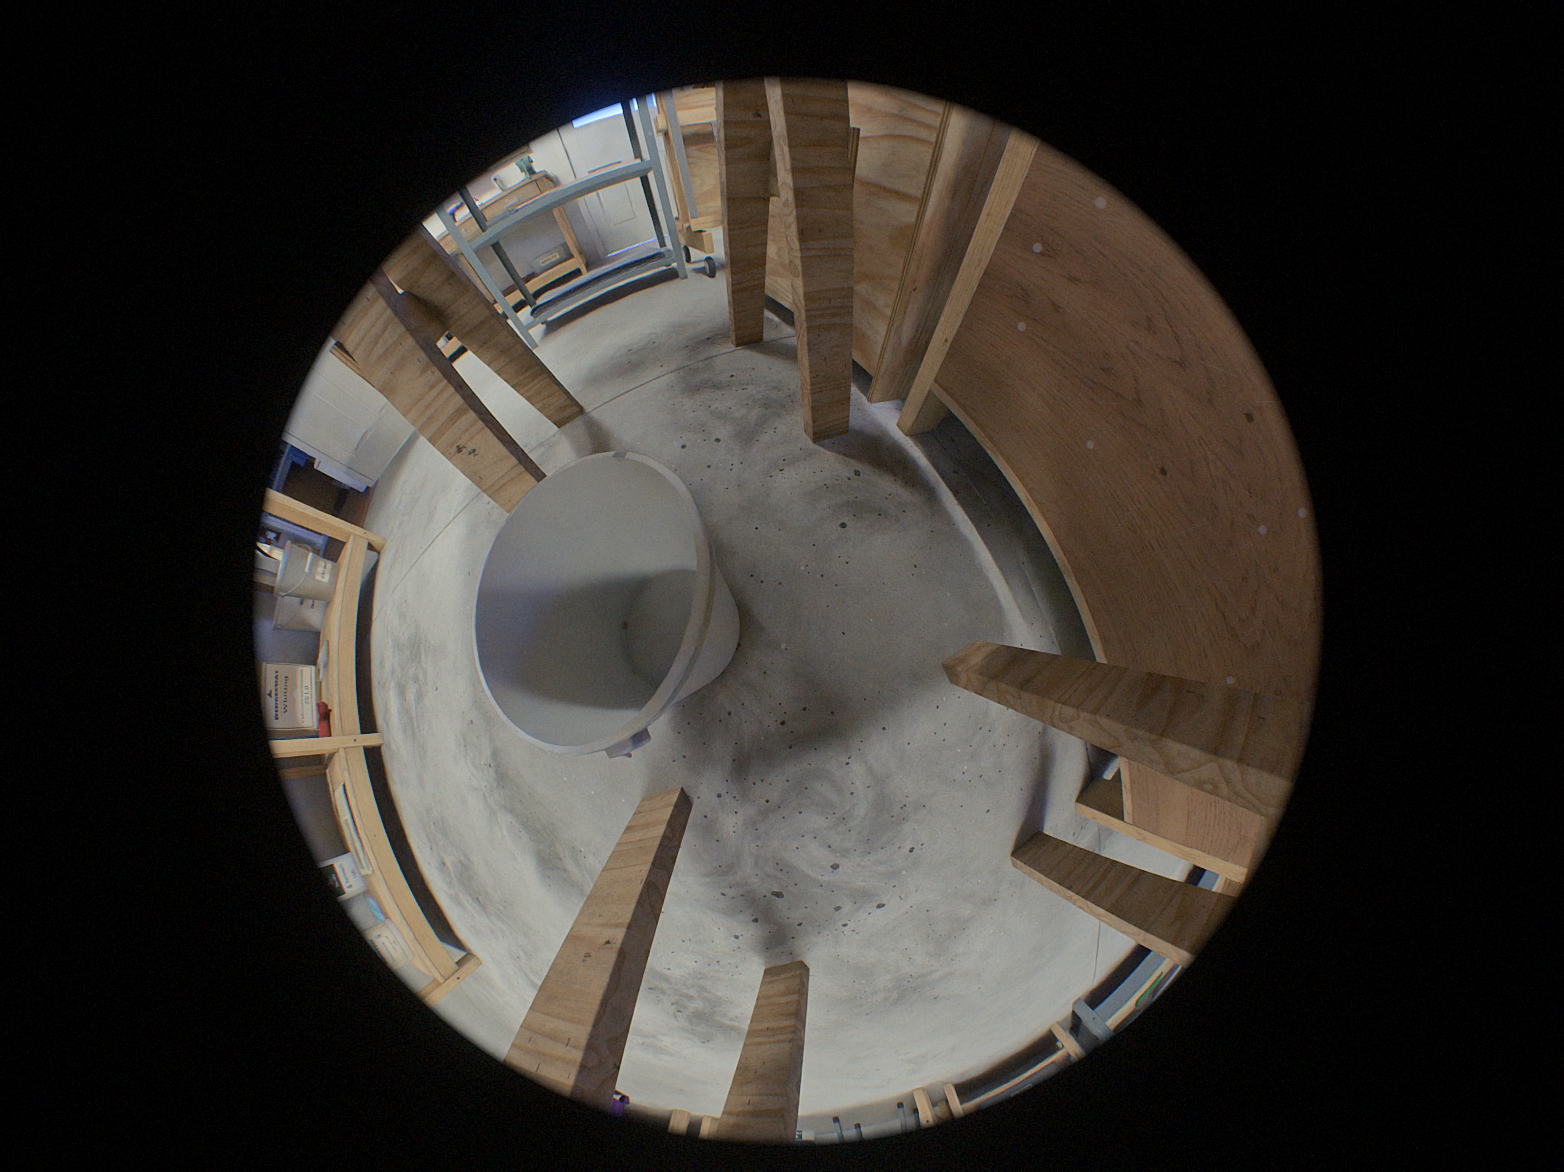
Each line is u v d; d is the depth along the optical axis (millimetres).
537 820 319
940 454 453
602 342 575
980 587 401
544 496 183
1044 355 157
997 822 323
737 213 185
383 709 333
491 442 197
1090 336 101
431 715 346
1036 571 408
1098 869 151
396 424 490
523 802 325
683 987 244
